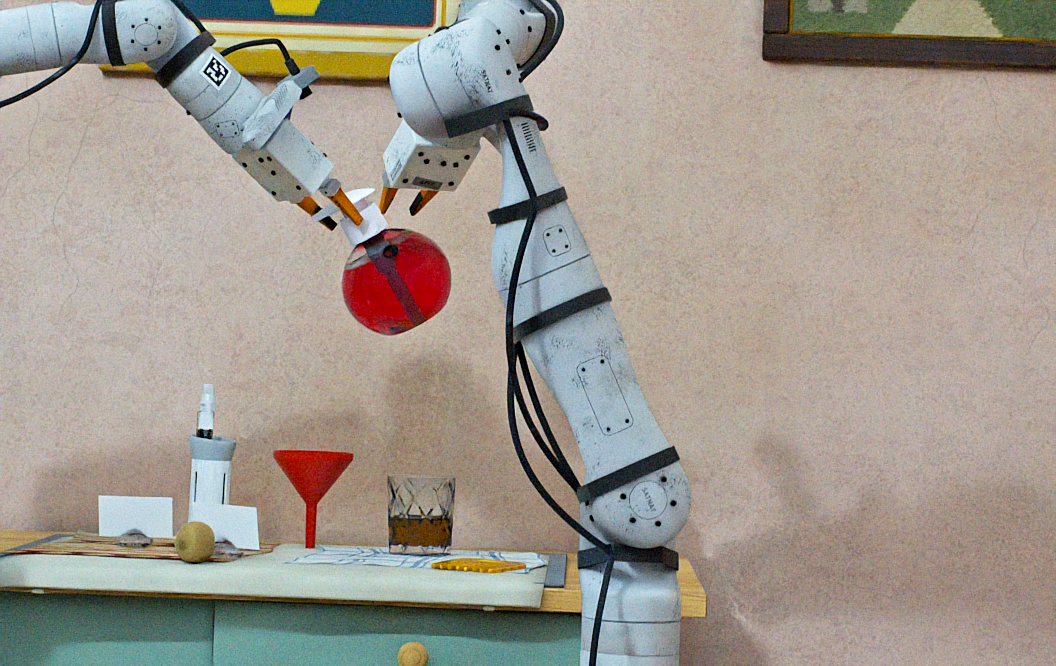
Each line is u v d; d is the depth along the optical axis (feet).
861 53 11.939
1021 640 11.971
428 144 9.592
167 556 10.450
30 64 9.581
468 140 9.542
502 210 8.143
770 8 11.951
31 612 10.147
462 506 12.042
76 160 12.097
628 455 8.162
